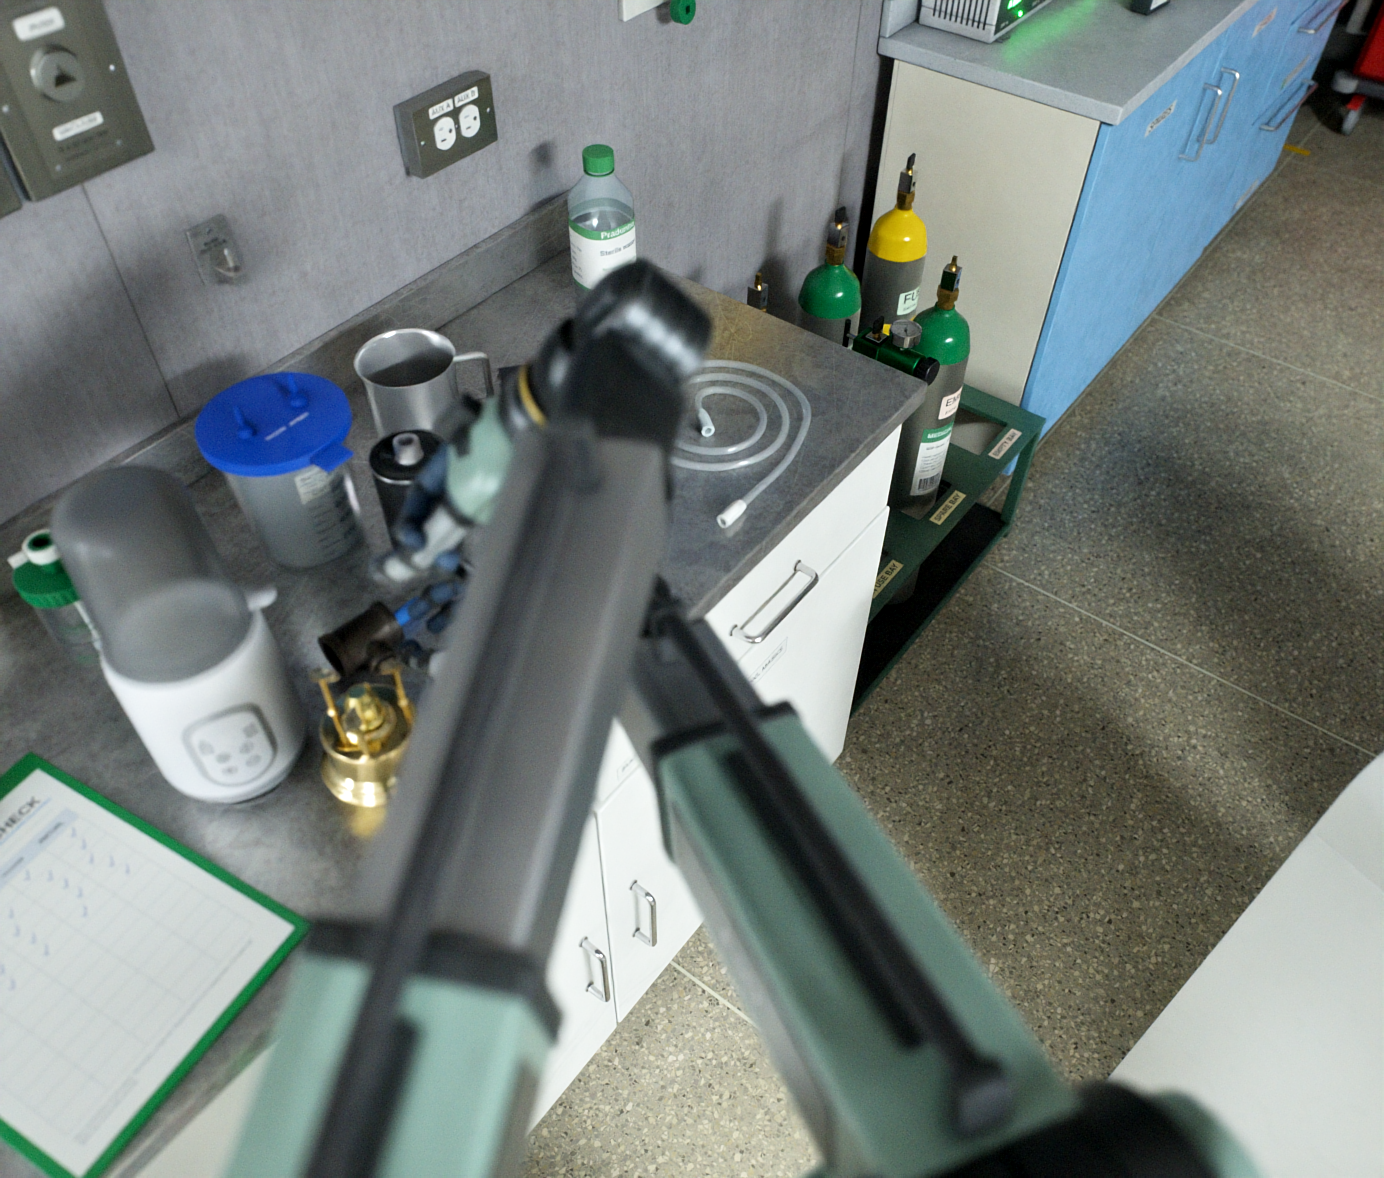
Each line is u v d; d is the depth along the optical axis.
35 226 0.976
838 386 1.343
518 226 1.447
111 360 1.093
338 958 0.394
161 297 1.104
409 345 1.248
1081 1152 0.399
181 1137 0.832
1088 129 1.849
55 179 0.938
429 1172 0.360
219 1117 0.862
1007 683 2.169
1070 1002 1.751
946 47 1.948
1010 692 2.154
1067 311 2.149
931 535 1.990
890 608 2.236
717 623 1.204
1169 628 2.265
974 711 2.124
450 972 0.391
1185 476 2.571
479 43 1.274
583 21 1.389
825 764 0.586
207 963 0.856
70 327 1.044
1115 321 2.525
